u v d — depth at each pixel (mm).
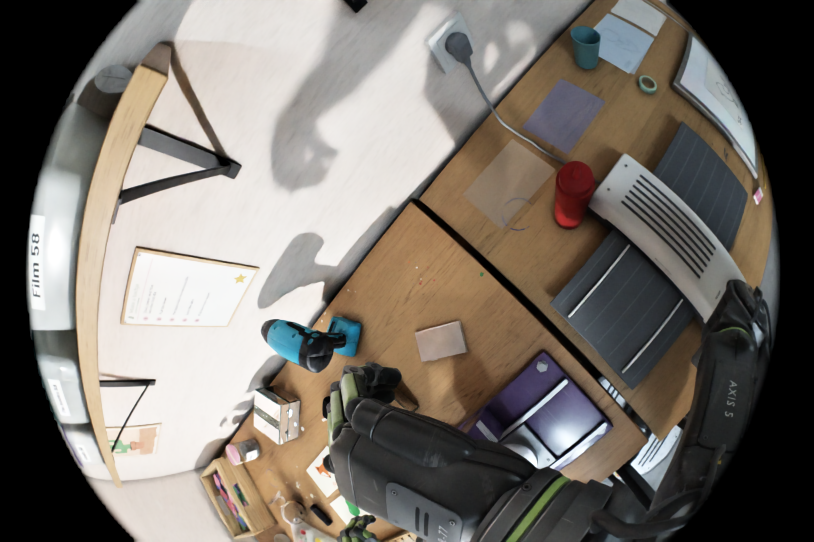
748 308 129
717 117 286
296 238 500
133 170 232
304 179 424
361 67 345
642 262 378
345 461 128
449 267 562
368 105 400
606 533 55
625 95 429
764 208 226
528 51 511
